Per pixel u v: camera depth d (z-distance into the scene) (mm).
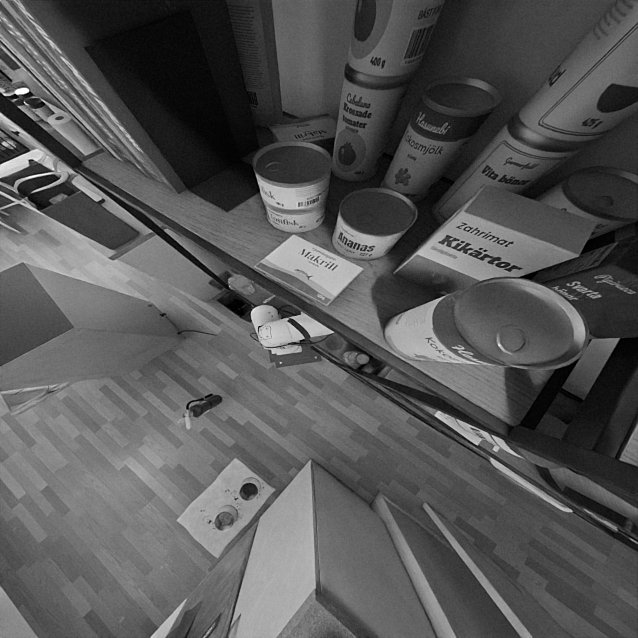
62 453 1405
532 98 154
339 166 280
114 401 1516
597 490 409
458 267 178
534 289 121
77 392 1537
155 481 1351
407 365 207
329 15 235
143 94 188
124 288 1829
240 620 694
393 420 1471
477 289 121
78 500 1318
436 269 195
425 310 150
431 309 141
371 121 217
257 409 1496
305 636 521
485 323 113
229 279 1606
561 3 159
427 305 155
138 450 1411
